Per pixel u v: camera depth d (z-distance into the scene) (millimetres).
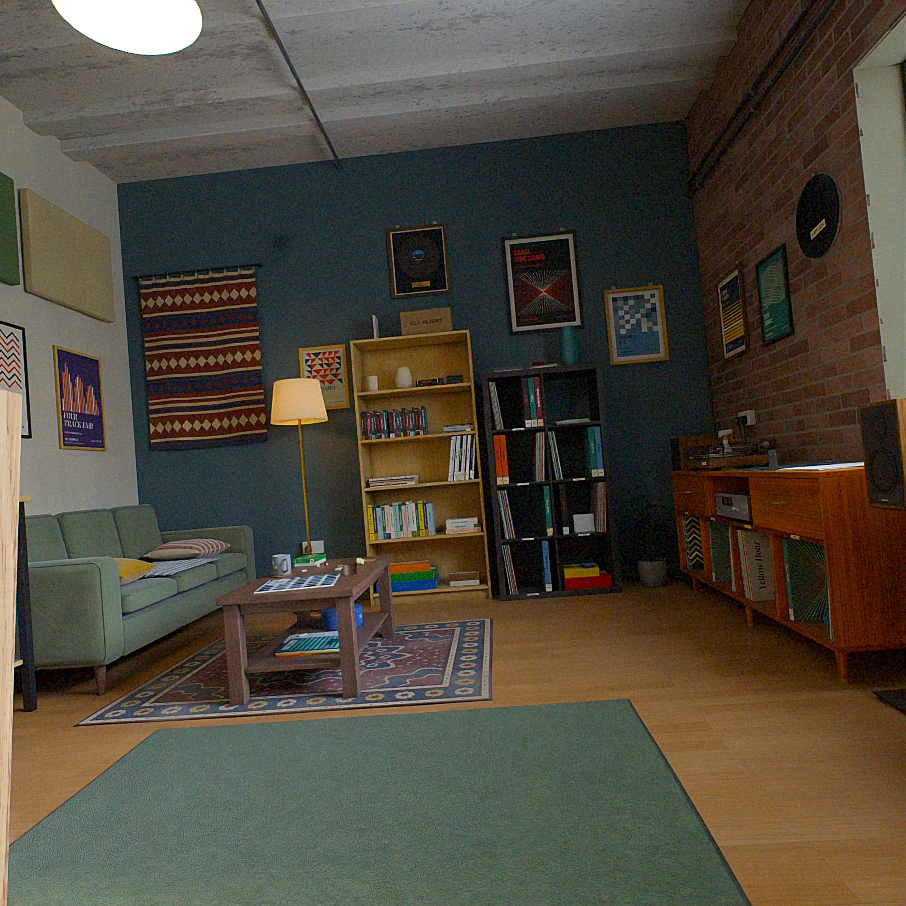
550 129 4498
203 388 4639
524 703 2293
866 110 2541
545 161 4570
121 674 3127
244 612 2542
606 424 4093
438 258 4582
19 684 3101
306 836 1533
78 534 3531
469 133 4460
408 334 4307
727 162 3850
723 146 3787
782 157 3176
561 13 3350
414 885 1314
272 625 3957
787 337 3284
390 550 4536
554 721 2095
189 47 3267
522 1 3141
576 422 4156
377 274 4620
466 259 4585
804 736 1849
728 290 3963
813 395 3073
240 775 1892
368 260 4626
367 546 4251
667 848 1367
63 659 2770
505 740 1980
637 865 1318
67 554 3460
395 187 4628
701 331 4476
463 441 4259
